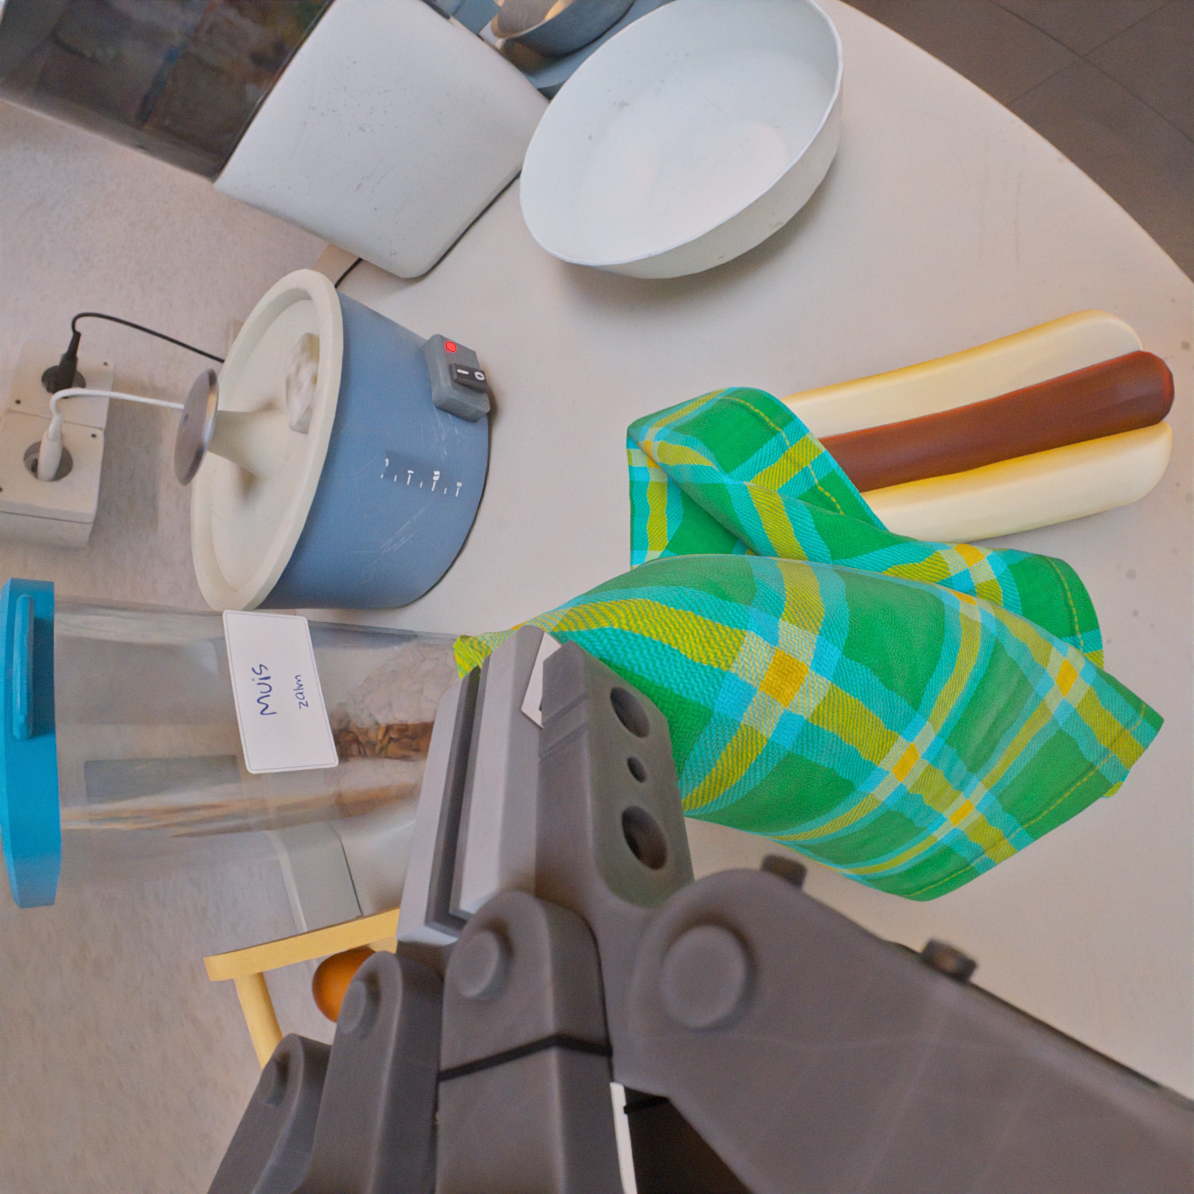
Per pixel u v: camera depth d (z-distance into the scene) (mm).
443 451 311
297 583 288
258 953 233
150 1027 268
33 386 340
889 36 205
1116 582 159
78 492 347
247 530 332
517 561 328
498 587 335
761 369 247
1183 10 571
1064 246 167
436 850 55
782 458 189
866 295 218
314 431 246
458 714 70
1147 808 145
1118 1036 136
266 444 301
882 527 174
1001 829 167
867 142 216
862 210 218
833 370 227
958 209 192
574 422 310
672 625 95
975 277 190
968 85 184
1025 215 175
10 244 390
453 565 361
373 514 288
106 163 523
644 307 288
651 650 92
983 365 156
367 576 316
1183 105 612
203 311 571
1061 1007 151
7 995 214
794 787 117
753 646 101
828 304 228
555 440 318
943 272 198
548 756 58
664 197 277
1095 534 164
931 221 200
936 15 901
